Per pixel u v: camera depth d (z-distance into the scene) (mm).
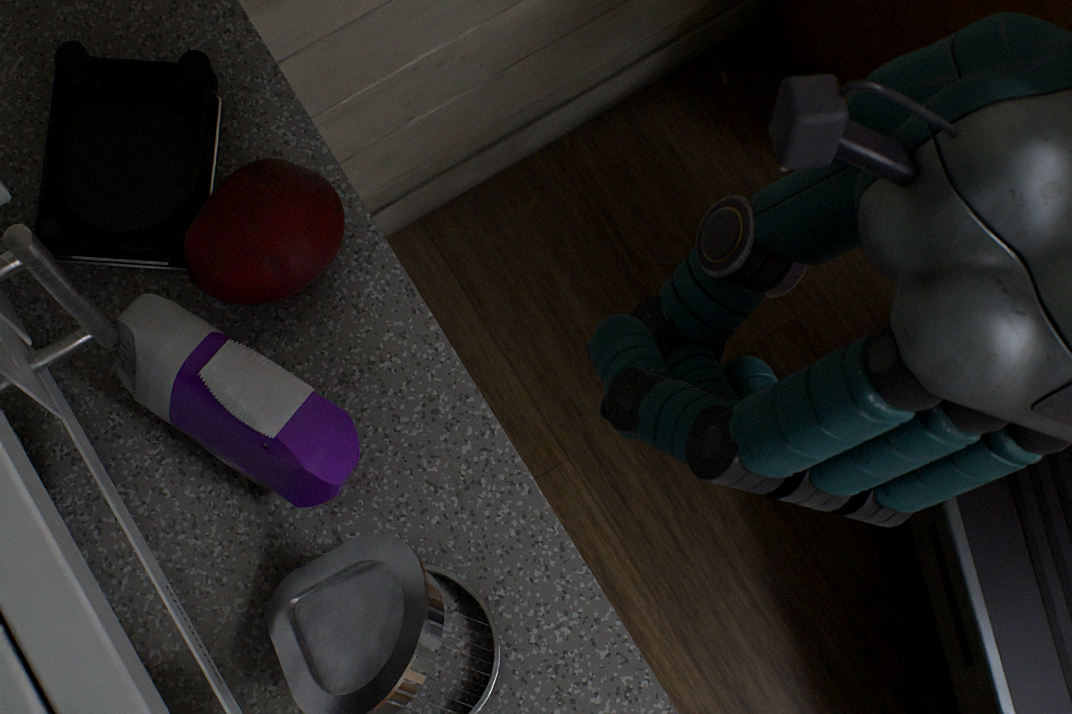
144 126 862
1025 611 1475
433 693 819
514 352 1797
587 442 1778
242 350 794
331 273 867
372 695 733
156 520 832
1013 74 492
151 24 895
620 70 1782
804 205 596
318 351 857
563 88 1723
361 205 877
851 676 1733
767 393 543
